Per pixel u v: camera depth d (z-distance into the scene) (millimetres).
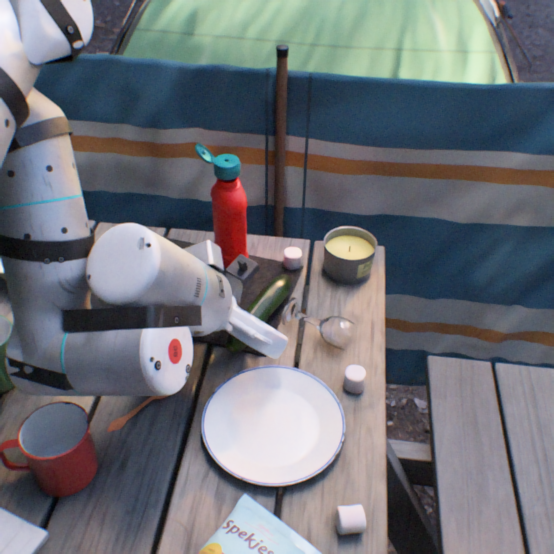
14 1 632
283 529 799
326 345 1039
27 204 722
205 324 853
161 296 749
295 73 1273
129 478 858
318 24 1944
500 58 1880
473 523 1131
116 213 1566
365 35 1937
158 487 849
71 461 799
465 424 1282
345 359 1017
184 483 853
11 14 629
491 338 1670
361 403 954
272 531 781
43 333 759
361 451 893
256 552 744
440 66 1923
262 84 1300
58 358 753
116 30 3918
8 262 744
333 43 1951
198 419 928
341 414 919
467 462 1219
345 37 1947
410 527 1356
